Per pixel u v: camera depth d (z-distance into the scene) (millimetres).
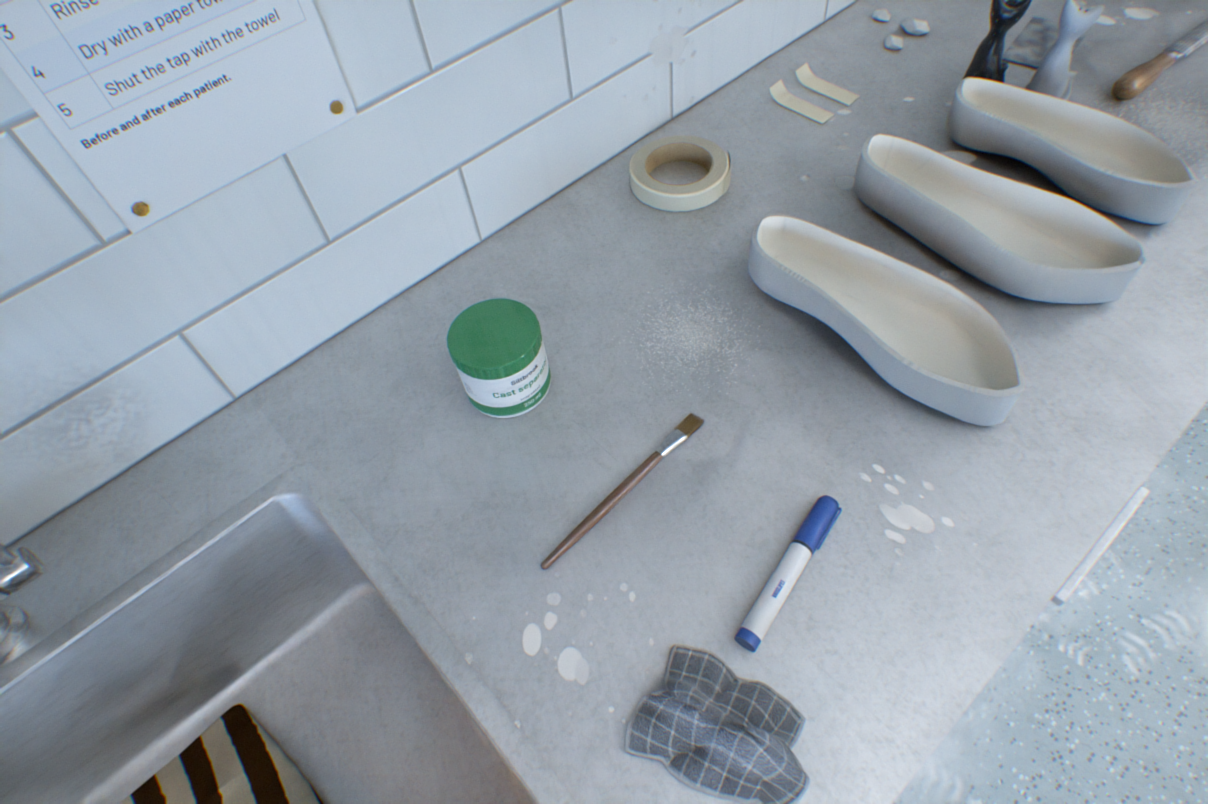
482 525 602
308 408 693
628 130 867
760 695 496
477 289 766
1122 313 669
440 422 668
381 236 713
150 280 585
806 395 648
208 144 552
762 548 568
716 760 473
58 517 646
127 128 509
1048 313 677
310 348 733
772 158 848
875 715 491
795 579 538
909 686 500
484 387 626
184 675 687
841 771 473
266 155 586
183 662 675
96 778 685
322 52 570
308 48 561
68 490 641
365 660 747
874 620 528
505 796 661
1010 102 810
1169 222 731
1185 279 686
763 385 659
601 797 477
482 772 675
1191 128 810
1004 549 550
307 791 657
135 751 701
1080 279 644
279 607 725
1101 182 715
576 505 605
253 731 702
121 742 680
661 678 518
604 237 795
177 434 685
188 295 614
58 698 597
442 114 681
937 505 575
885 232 759
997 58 844
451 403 680
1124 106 844
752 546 570
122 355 605
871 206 765
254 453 667
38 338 552
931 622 523
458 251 794
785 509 585
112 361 602
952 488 583
